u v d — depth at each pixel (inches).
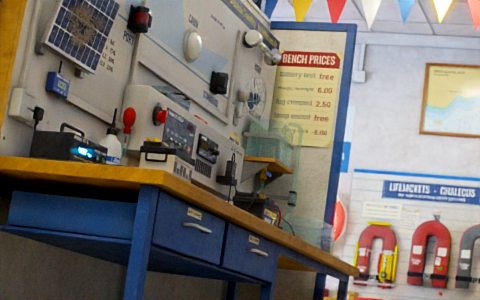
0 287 129.04
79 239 118.27
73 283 146.98
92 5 131.79
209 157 169.80
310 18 367.61
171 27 163.09
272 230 146.57
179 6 165.34
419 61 367.26
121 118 148.58
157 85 159.82
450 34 360.31
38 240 130.71
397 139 363.74
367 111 369.74
